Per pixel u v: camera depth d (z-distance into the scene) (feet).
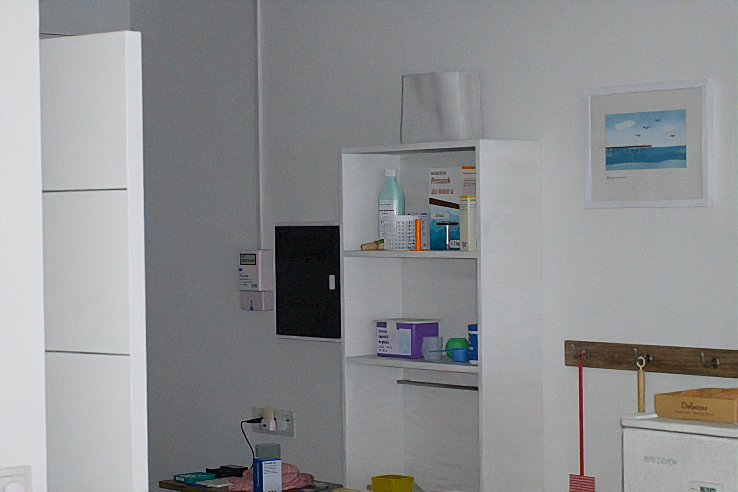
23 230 10.186
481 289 16.048
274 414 19.593
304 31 19.098
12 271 10.143
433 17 17.566
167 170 21.104
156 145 21.267
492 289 16.132
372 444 17.738
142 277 10.902
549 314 16.469
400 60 17.947
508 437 16.269
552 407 16.466
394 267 17.910
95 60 10.953
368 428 17.705
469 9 17.180
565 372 16.333
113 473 10.939
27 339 10.206
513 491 16.312
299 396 19.300
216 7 20.292
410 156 17.826
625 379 15.789
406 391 17.948
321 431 19.028
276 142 19.509
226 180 20.220
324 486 18.507
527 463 16.425
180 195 20.913
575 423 16.253
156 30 21.214
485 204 16.072
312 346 19.112
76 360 11.113
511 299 16.285
